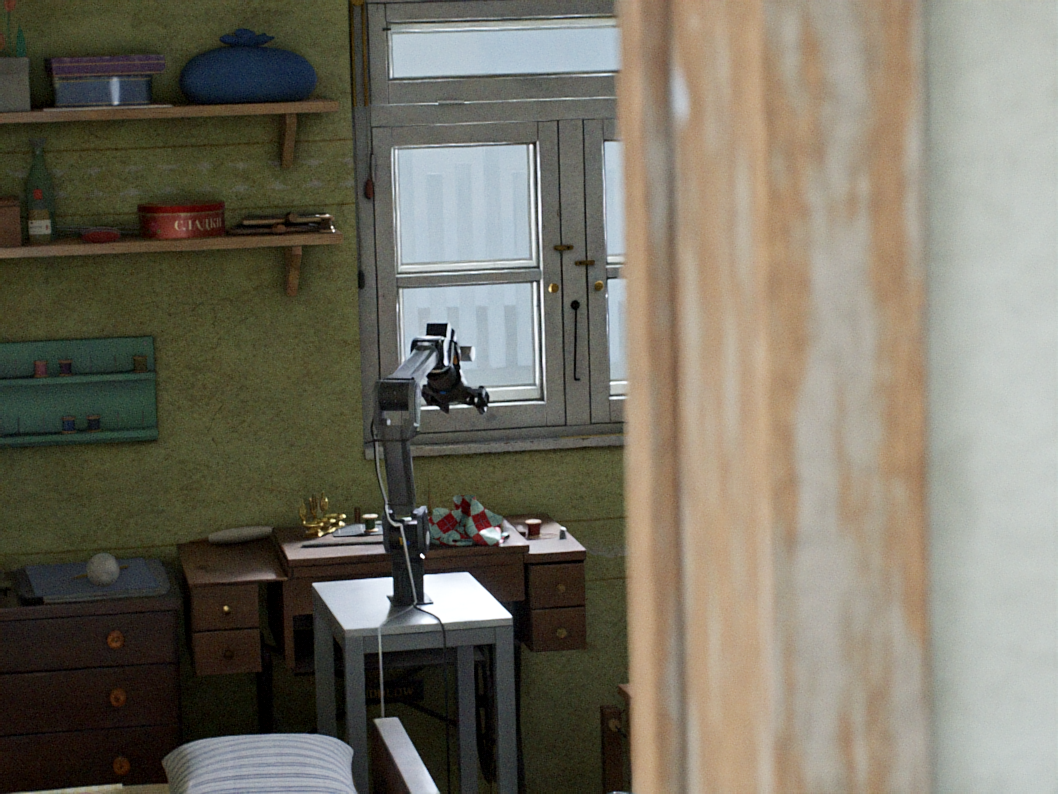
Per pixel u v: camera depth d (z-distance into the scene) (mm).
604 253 6444
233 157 6238
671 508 945
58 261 6199
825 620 841
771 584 837
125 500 6290
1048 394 857
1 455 6229
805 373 830
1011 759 870
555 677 6516
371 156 6312
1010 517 860
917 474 840
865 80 823
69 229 6179
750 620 859
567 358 6459
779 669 840
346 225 6301
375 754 4979
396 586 5562
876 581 842
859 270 829
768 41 816
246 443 6322
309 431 6344
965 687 864
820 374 831
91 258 6211
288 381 6322
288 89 6062
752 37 822
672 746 955
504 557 5956
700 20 884
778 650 839
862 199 827
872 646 845
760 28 815
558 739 6536
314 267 6300
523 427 6476
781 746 843
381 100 6310
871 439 836
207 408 6297
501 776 5435
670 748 955
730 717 891
